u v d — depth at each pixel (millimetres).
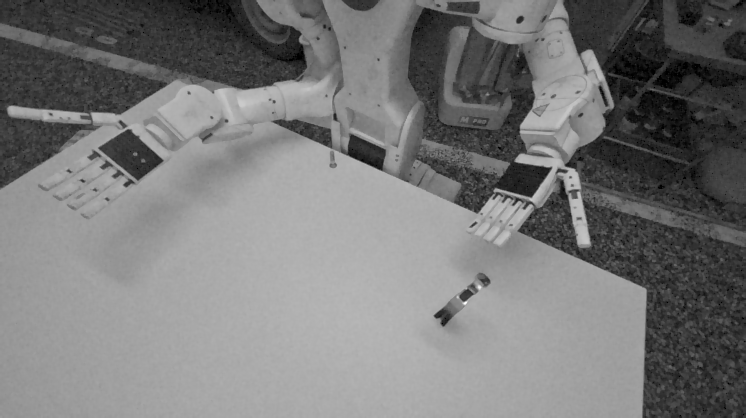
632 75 2065
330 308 563
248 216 676
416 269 610
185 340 529
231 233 651
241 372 502
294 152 791
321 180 738
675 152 1576
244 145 803
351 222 671
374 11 452
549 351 526
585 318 559
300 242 641
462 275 604
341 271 605
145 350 519
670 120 1858
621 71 2080
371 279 596
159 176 739
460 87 1822
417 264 616
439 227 666
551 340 536
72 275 593
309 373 502
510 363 515
